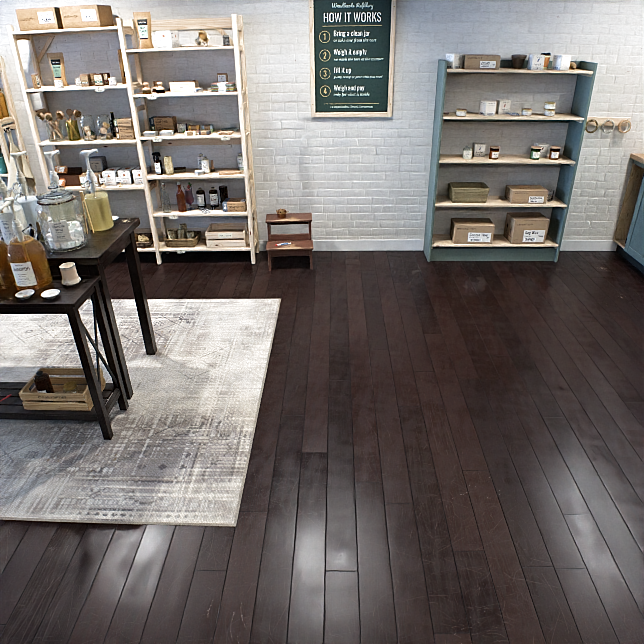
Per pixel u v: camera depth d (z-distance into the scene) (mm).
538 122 4248
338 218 4699
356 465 2463
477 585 1910
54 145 4367
